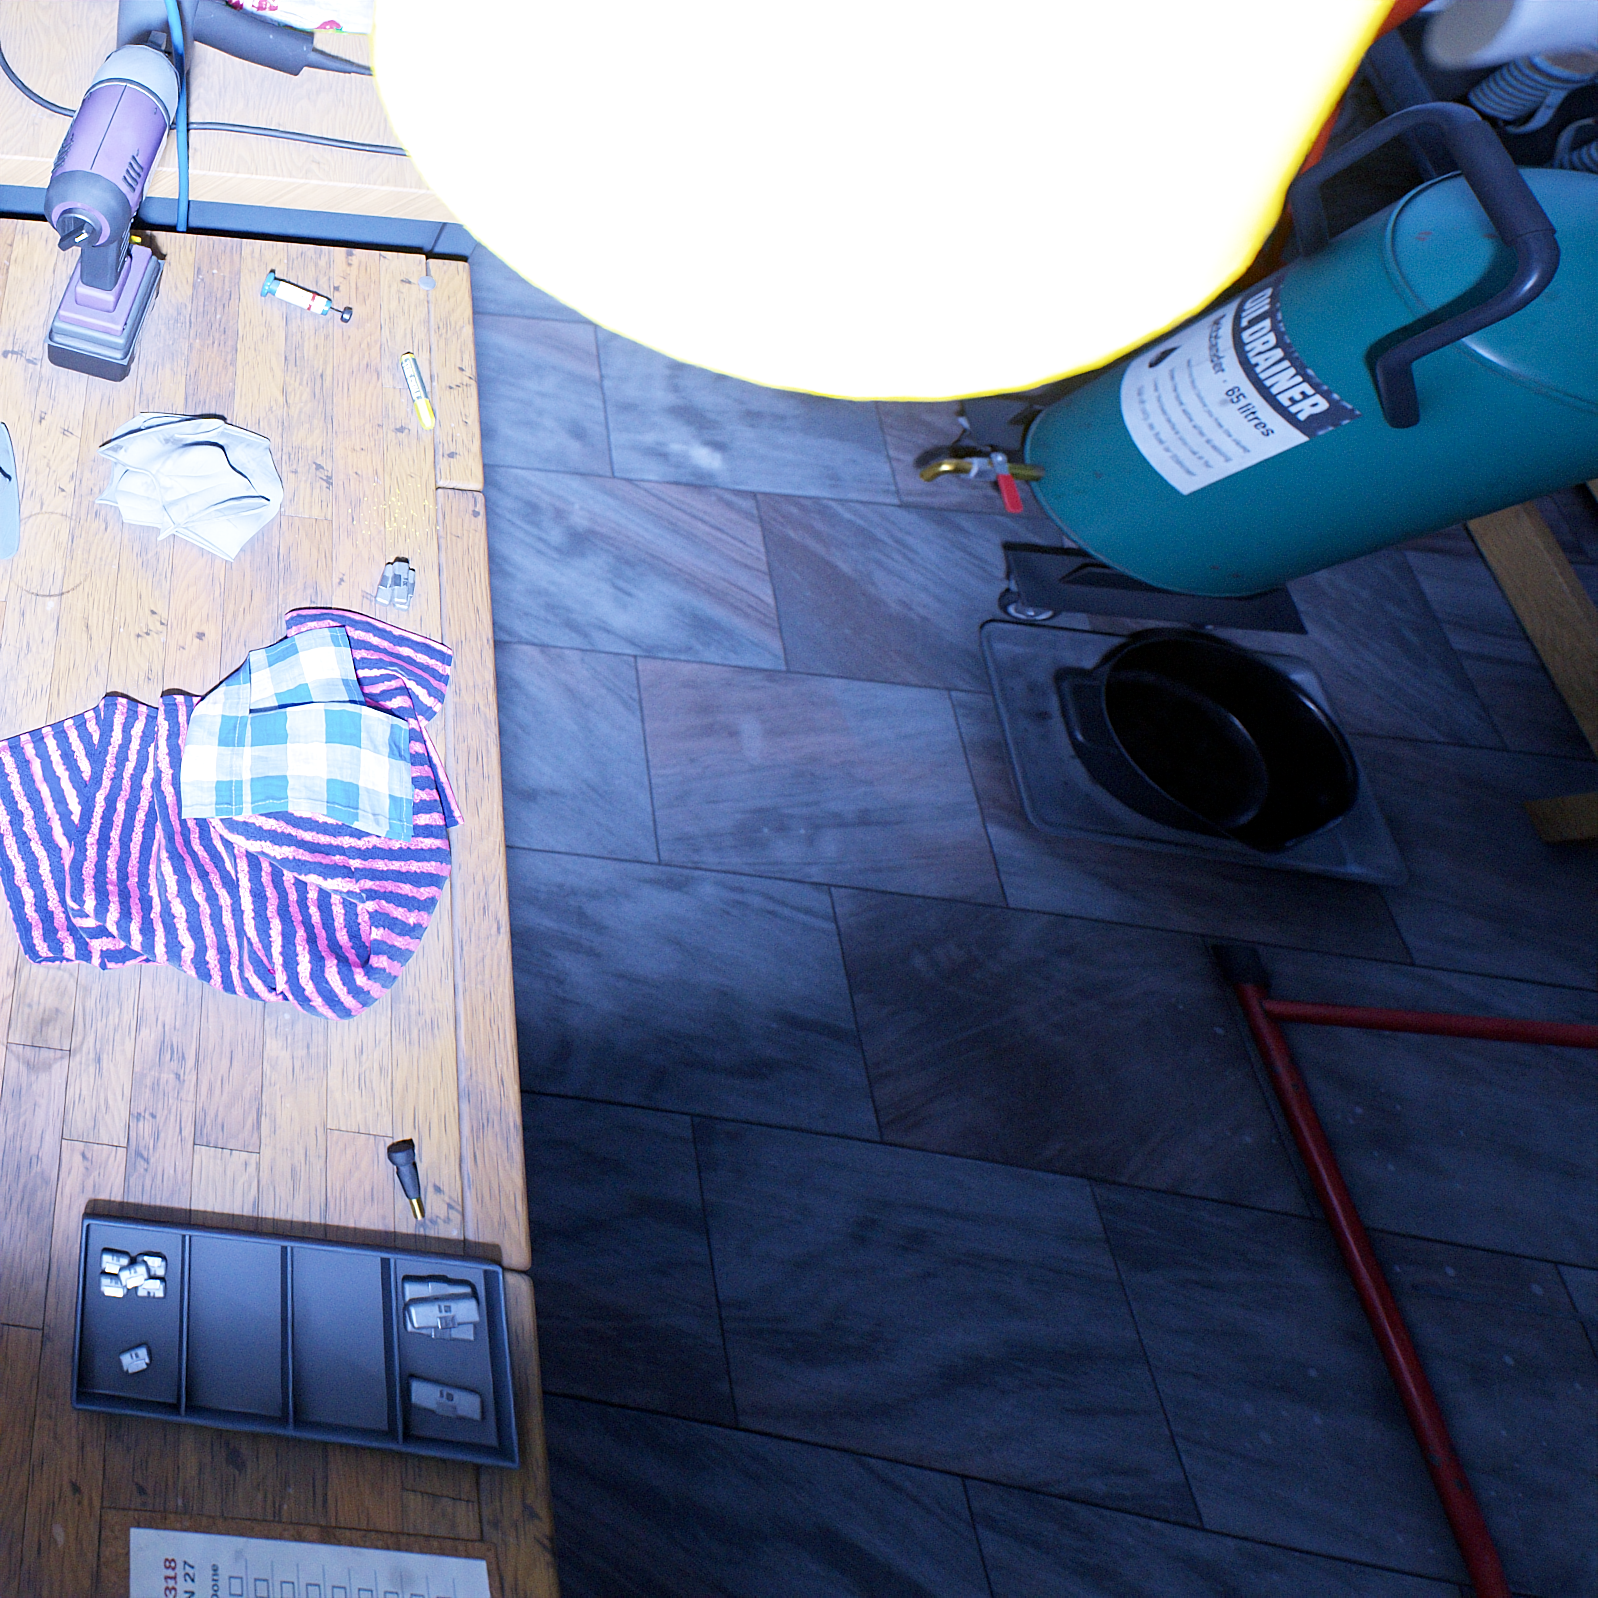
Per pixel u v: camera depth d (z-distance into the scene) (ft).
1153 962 5.121
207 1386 2.184
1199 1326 4.550
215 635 2.885
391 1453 2.146
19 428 3.165
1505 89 6.367
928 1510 4.299
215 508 2.929
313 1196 2.331
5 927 2.576
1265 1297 4.594
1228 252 1.077
